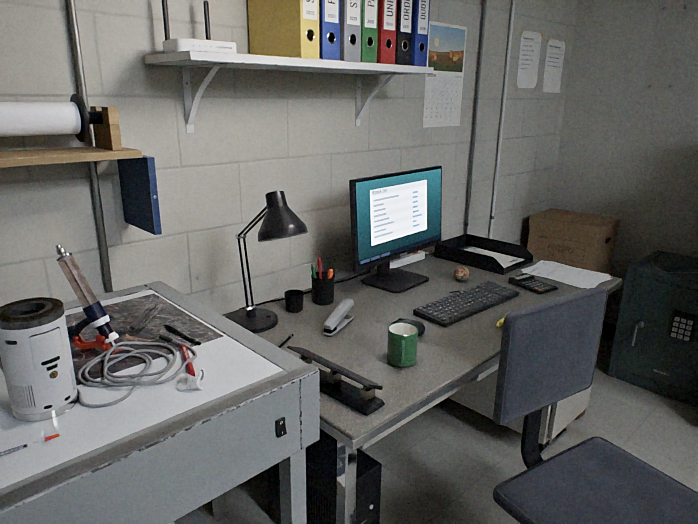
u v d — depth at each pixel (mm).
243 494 1958
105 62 1362
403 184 1920
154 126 1488
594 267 2849
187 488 858
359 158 2077
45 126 1178
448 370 1376
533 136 2993
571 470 1422
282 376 983
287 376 983
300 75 1792
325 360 1301
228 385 960
